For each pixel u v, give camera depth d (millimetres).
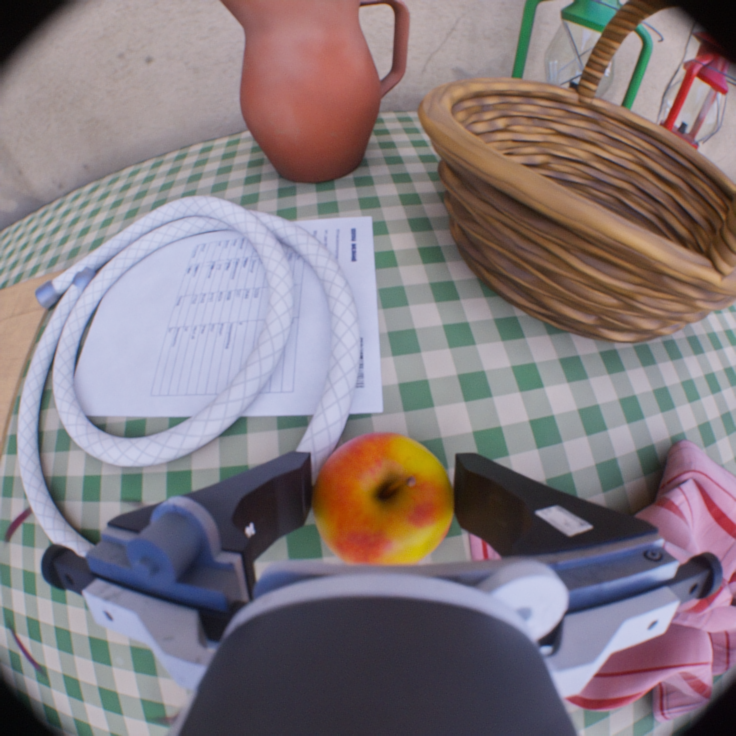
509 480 110
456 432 188
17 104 219
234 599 61
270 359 195
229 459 183
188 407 197
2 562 140
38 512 147
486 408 193
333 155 261
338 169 282
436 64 346
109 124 321
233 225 240
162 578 52
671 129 256
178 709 114
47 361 208
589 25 181
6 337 229
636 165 227
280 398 199
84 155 344
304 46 174
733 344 209
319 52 179
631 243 115
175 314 230
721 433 174
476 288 233
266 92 201
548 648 55
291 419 193
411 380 202
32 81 205
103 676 117
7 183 312
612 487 167
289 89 198
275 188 295
